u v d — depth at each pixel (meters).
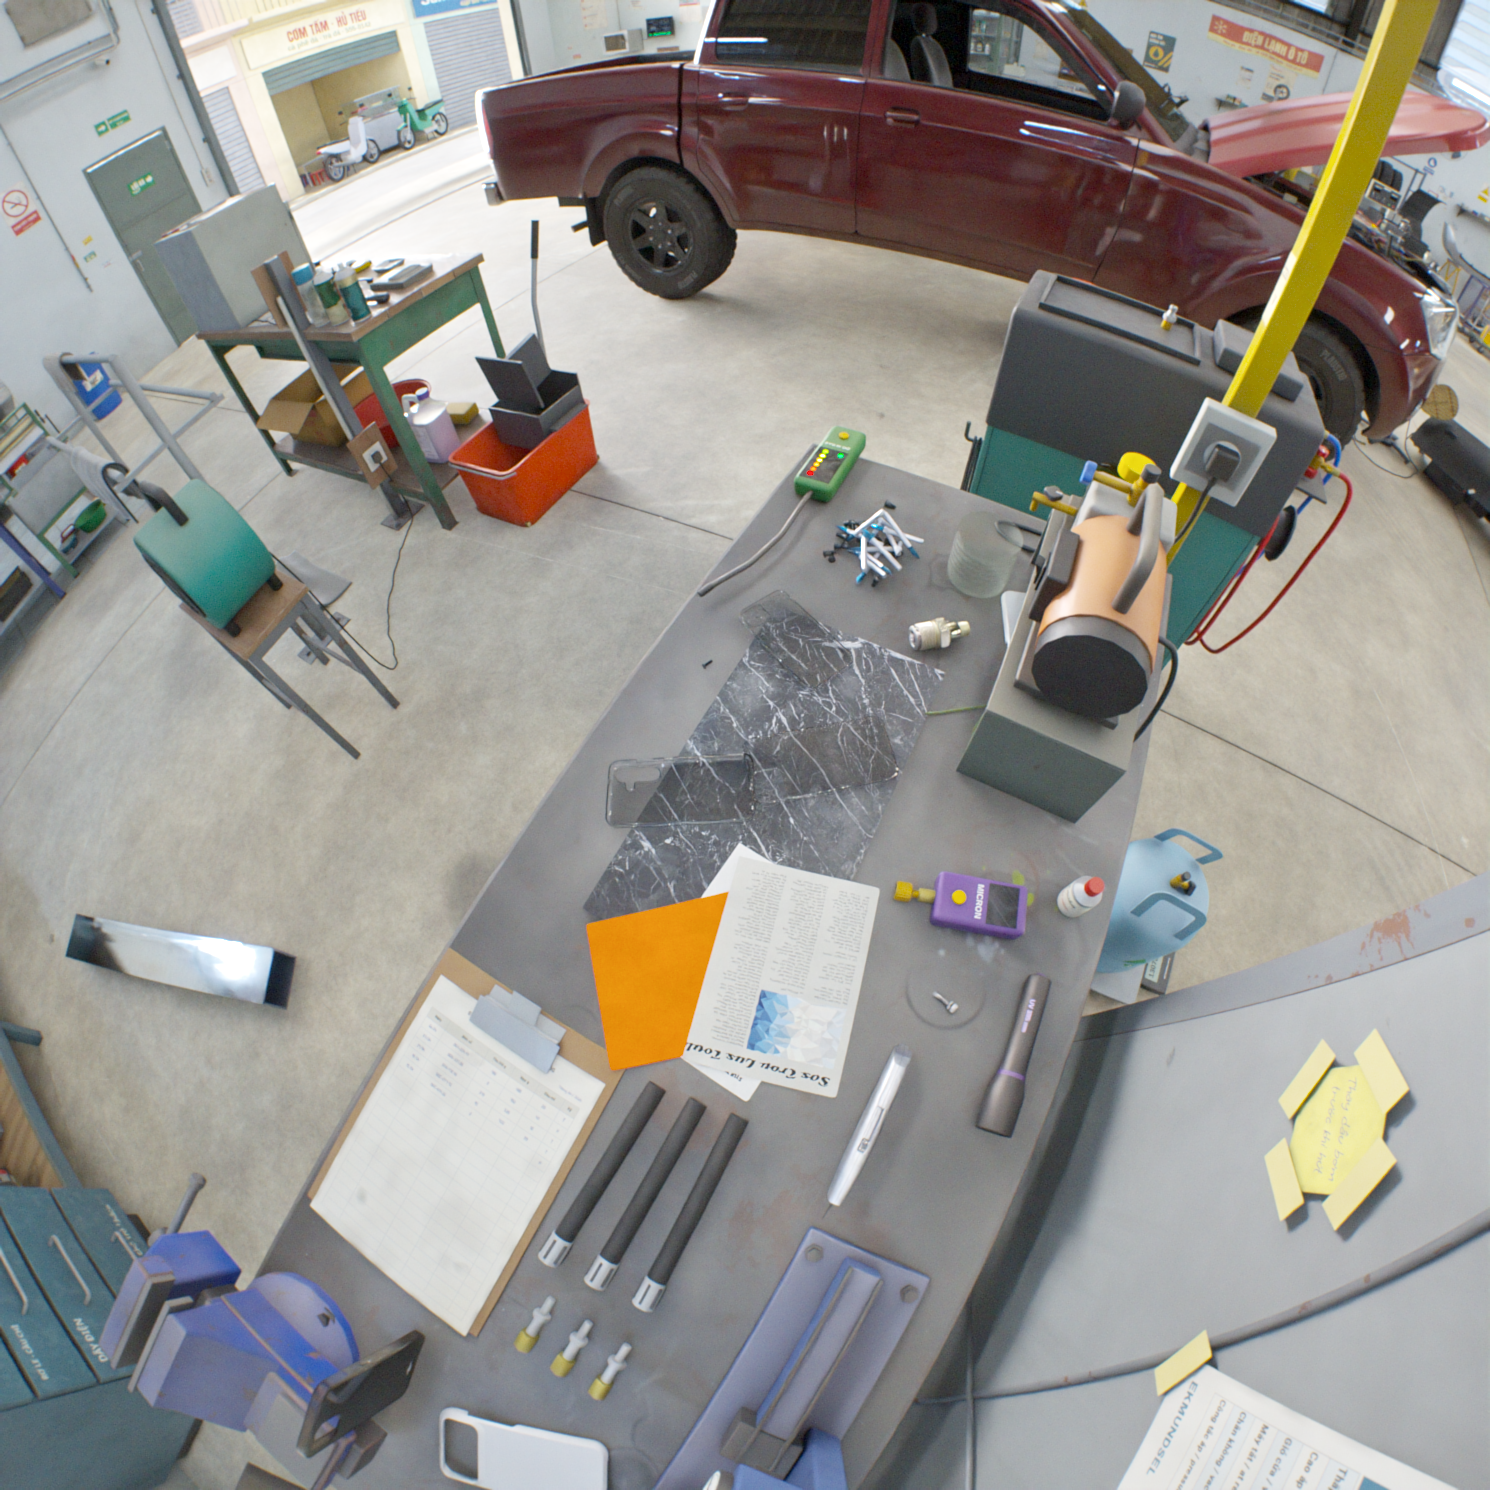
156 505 1.026
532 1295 0.437
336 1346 0.376
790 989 0.578
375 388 1.627
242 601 1.203
